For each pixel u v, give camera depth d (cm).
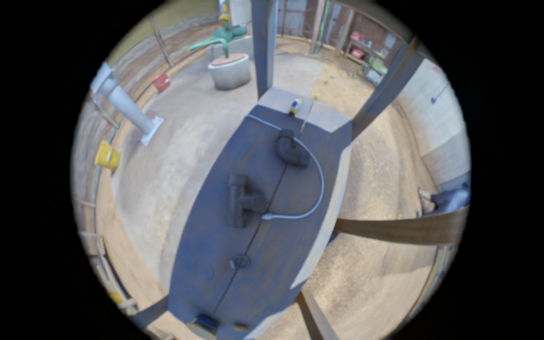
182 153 54.3
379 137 63.2
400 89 12.2
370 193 50.1
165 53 79.3
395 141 64.5
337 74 91.1
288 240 26.4
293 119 37.2
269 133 35.1
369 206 48.0
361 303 26.8
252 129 35.5
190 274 21.4
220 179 30.6
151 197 45.8
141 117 43.2
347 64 118.7
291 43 139.5
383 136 64.1
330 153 33.8
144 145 57.1
